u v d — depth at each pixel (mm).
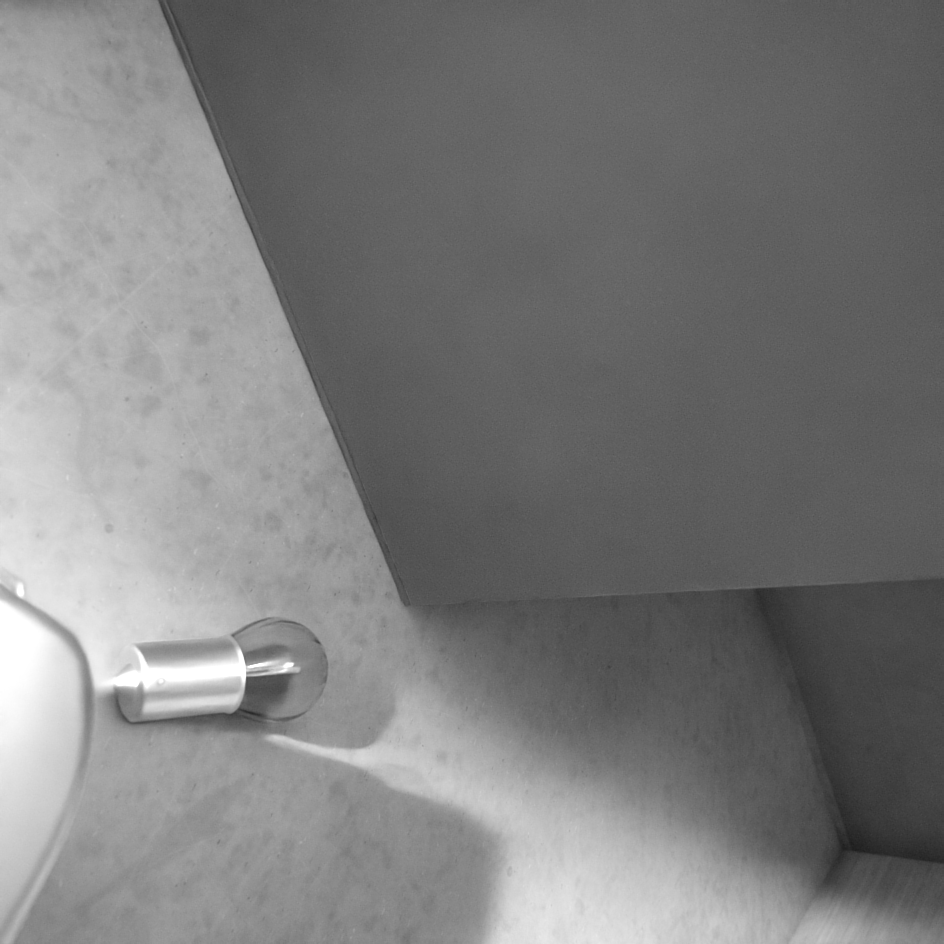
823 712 409
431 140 210
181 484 233
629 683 341
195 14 237
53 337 216
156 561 226
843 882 412
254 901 234
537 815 303
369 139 220
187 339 238
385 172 221
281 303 258
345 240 236
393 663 271
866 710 397
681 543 211
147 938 215
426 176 214
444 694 282
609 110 183
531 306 211
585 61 183
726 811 373
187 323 239
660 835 343
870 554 186
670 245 186
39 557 208
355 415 257
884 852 417
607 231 193
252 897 233
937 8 147
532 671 308
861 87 157
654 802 343
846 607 384
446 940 272
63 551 212
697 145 176
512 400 224
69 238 221
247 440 247
